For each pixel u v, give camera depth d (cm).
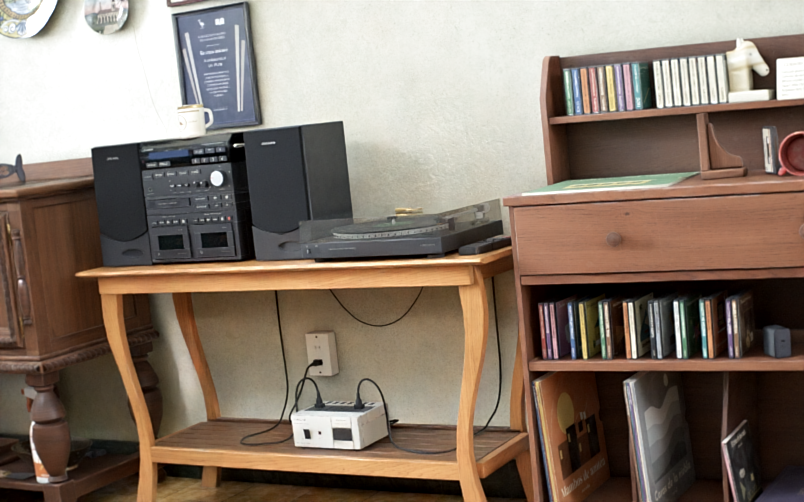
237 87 354.1
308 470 316.4
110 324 339.2
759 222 256.9
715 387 301.6
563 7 309.1
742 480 274.7
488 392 333.1
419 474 302.0
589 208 273.3
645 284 306.2
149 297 380.3
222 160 318.3
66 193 348.2
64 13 380.8
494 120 321.6
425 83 328.9
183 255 328.3
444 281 289.5
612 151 305.5
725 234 260.5
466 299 289.7
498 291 327.8
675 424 297.2
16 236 333.6
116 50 373.4
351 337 349.8
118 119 376.5
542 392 287.4
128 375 338.8
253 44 351.1
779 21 285.8
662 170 300.5
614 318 281.3
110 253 340.3
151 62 368.0
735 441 275.4
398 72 332.0
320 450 321.4
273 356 362.5
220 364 371.5
